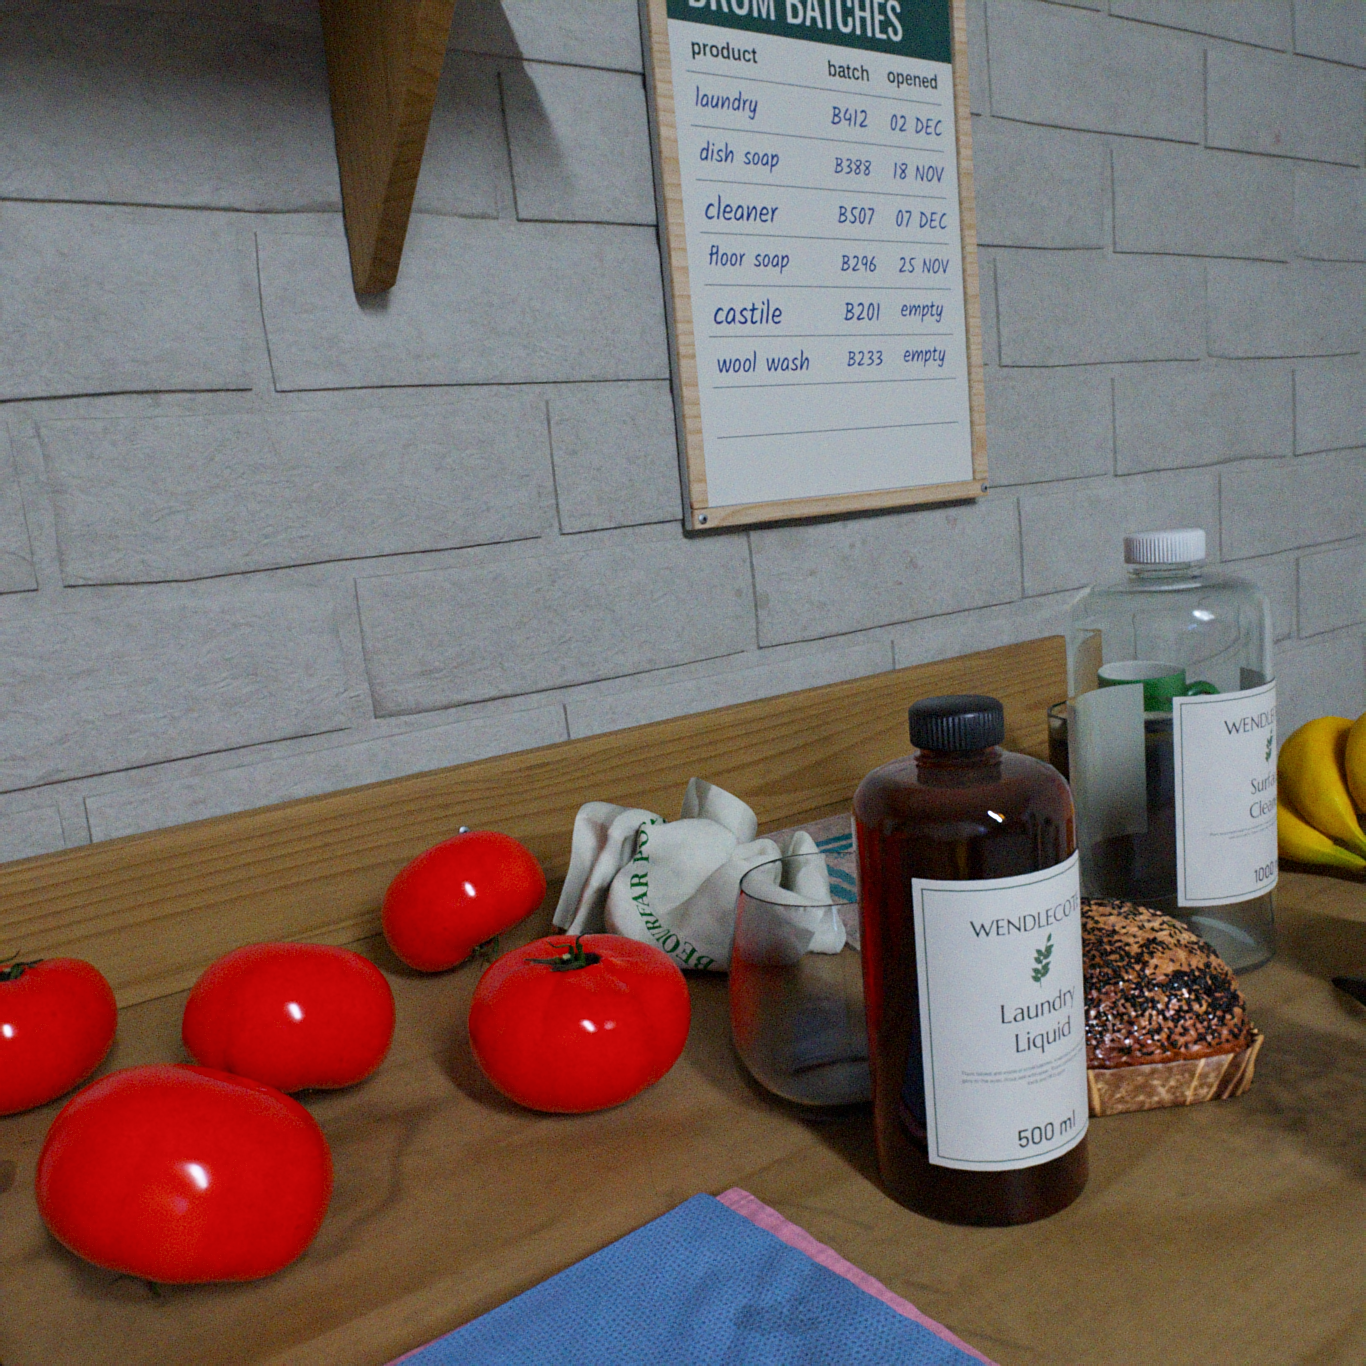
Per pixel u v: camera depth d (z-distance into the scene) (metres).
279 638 0.712
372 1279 0.408
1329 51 1.268
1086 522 1.112
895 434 0.955
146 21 0.649
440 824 0.755
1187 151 1.156
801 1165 0.452
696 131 0.829
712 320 0.850
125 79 0.642
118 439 0.654
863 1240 0.405
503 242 0.770
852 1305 0.362
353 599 0.738
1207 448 1.206
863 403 0.934
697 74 0.826
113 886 0.652
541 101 0.776
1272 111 1.220
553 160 0.784
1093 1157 0.440
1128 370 1.133
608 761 0.820
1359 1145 0.433
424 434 0.751
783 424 0.892
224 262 0.677
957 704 0.408
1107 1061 0.459
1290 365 1.283
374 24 0.633
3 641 0.632
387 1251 0.422
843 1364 0.339
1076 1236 0.397
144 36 0.646
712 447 0.858
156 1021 0.639
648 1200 0.439
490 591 0.784
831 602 0.946
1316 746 0.706
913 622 1.004
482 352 0.768
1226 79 1.173
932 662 1.002
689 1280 0.381
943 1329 0.352
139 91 0.646
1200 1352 0.342
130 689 0.668
